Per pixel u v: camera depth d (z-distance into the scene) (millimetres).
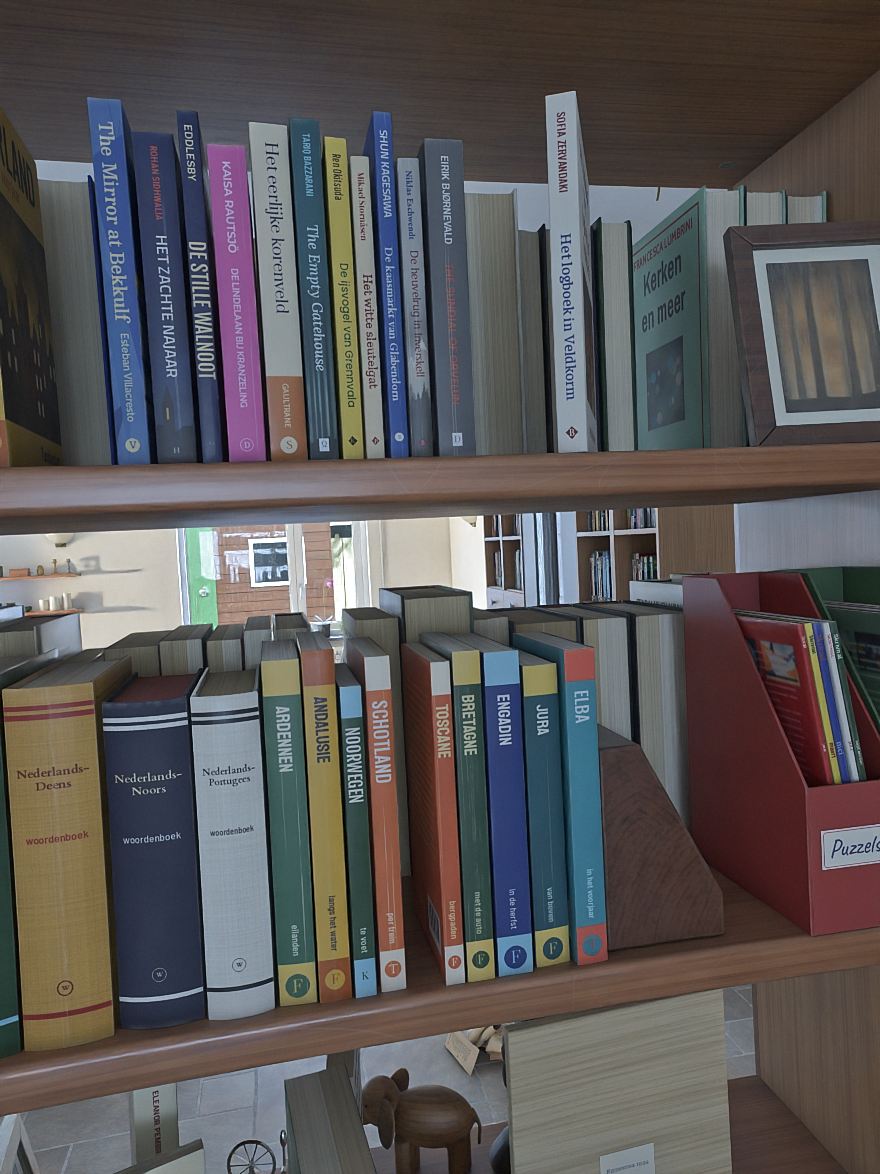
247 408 478
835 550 744
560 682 533
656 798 549
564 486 511
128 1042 479
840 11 591
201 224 469
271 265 480
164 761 483
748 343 598
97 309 623
